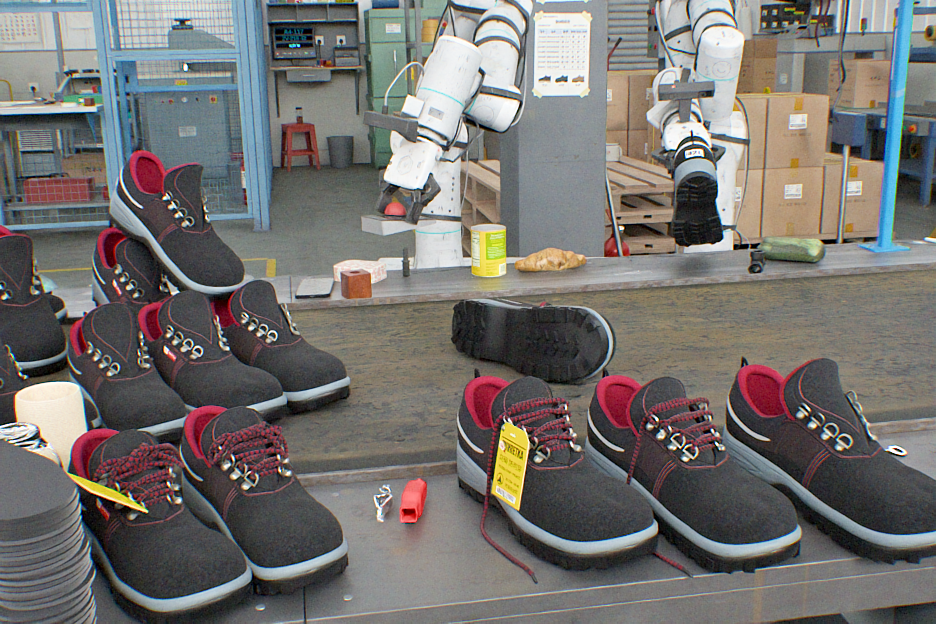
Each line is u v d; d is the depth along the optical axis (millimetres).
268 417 1325
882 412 1364
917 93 8528
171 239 1549
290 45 10078
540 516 995
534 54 3758
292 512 963
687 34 2630
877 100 8364
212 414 1116
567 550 963
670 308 1902
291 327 1470
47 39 9824
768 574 978
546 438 1034
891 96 2289
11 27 9721
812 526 1055
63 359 1614
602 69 3816
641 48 10793
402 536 1053
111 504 945
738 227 5583
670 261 2294
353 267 2156
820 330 1742
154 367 1369
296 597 942
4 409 1257
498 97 2117
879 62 8281
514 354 1553
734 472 1013
